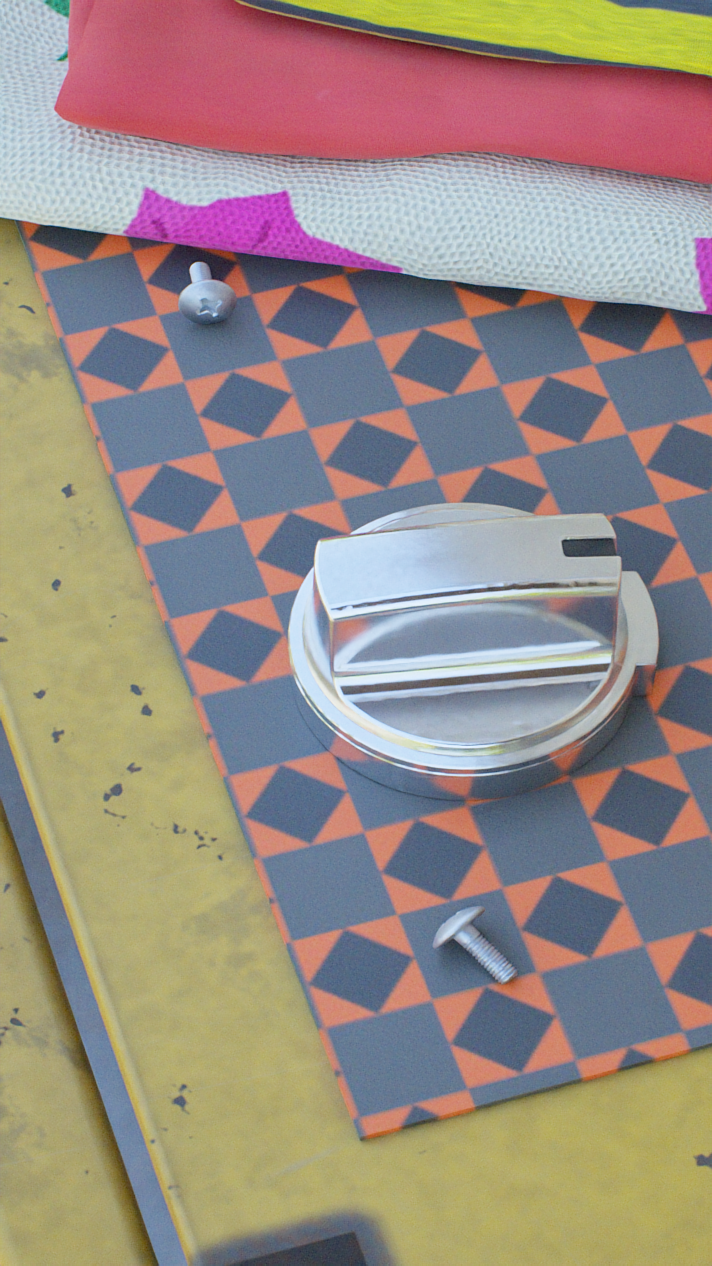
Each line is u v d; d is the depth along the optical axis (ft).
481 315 2.053
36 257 2.074
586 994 1.782
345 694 1.830
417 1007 1.775
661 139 2.031
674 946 1.800
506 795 1.850
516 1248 1.701
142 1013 1.776
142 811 1.849
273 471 1.980
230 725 1.876
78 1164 1.775
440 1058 1.758
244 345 2.036
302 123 2.028
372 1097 1.743
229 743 1.869
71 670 1.902
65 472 1.984
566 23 2.051
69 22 2.119
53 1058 1.812
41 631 1.917
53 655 1.908
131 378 2.019
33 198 2.052
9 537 1.955
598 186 2.044
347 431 1.999
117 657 1.908
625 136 2.028
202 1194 1.715
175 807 1.851
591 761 1.867
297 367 2.027
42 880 3.510
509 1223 1.709
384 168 2.054
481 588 1.785
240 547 1.947
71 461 1.989
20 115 2.068
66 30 2.145
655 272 2.016
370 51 2.075
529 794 1.854
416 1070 1.753
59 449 1.994
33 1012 1.828
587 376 2.027
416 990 1.781
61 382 2.024
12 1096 1.798
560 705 1.830
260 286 2.063
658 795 1.855
